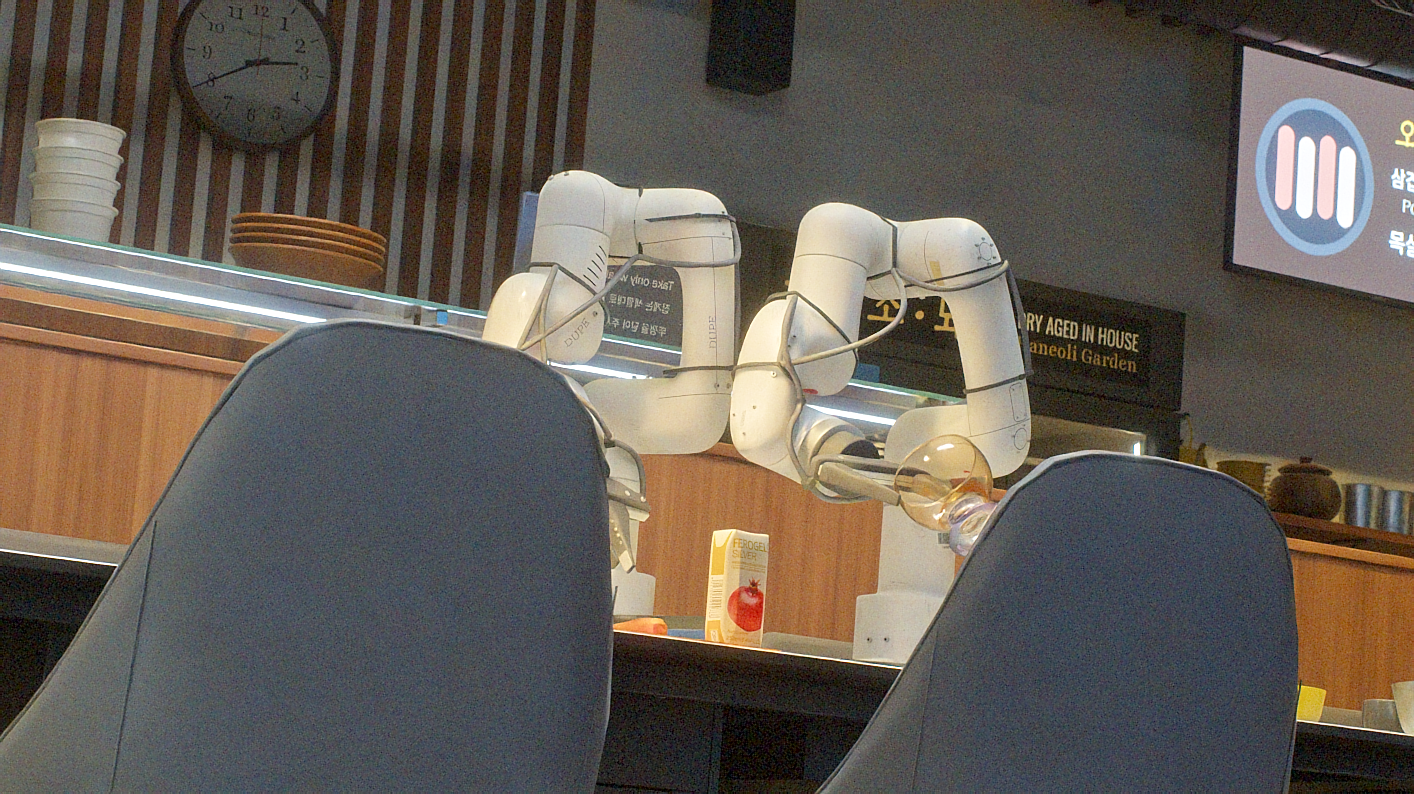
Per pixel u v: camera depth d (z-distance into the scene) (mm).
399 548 2560
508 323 3597
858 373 5396
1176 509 2935
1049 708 2878
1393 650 5426
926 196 8279
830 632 4865
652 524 4726
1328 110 8678
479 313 4948
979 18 8414
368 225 7476
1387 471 8988
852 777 2853
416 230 7503
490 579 2602
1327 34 8000
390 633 2560
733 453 4799
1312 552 5348
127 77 7176
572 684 2653
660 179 7884
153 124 7197
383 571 2554
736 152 8001
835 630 4869
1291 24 7943
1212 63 8798
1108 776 2913
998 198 8394
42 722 2491
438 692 2584
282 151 7363
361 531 2543
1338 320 8946
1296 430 8835
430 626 2577
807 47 8135
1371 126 8751
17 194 7056
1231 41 8839
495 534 2602
